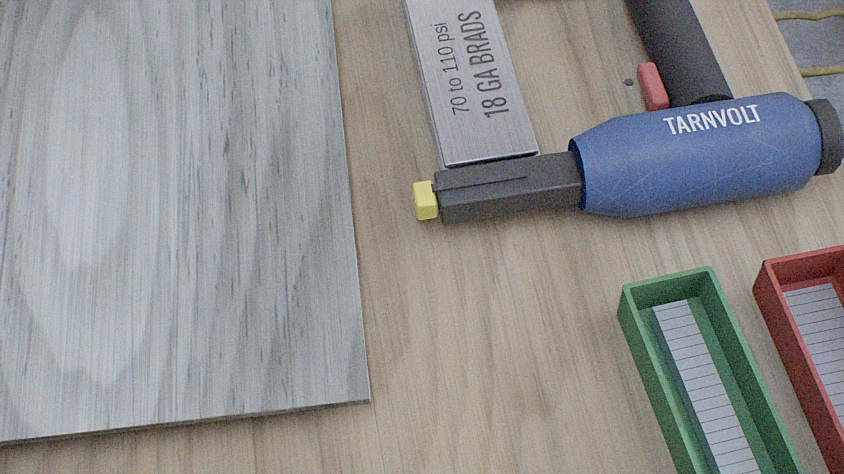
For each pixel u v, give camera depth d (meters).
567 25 0.745
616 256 0.644
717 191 0.627
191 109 0.681
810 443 0.578
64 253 0.626
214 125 0.674
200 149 0.664
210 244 0.627
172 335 0.596
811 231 0.650
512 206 0.631
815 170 0.636
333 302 0.604
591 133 0.631
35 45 0.715
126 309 0.605
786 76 0.715
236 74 0.696
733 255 0.642
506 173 0.630
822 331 0.604
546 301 0.629
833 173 0.672
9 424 0.570
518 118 0.655
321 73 0.694
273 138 0.667
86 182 0.653
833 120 0.631
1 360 0.590
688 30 0.681
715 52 0.728
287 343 0.591
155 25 0.721
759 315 0.620
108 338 0.596
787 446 0.546
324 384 0.577
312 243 0.625
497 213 0.634
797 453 0.575
